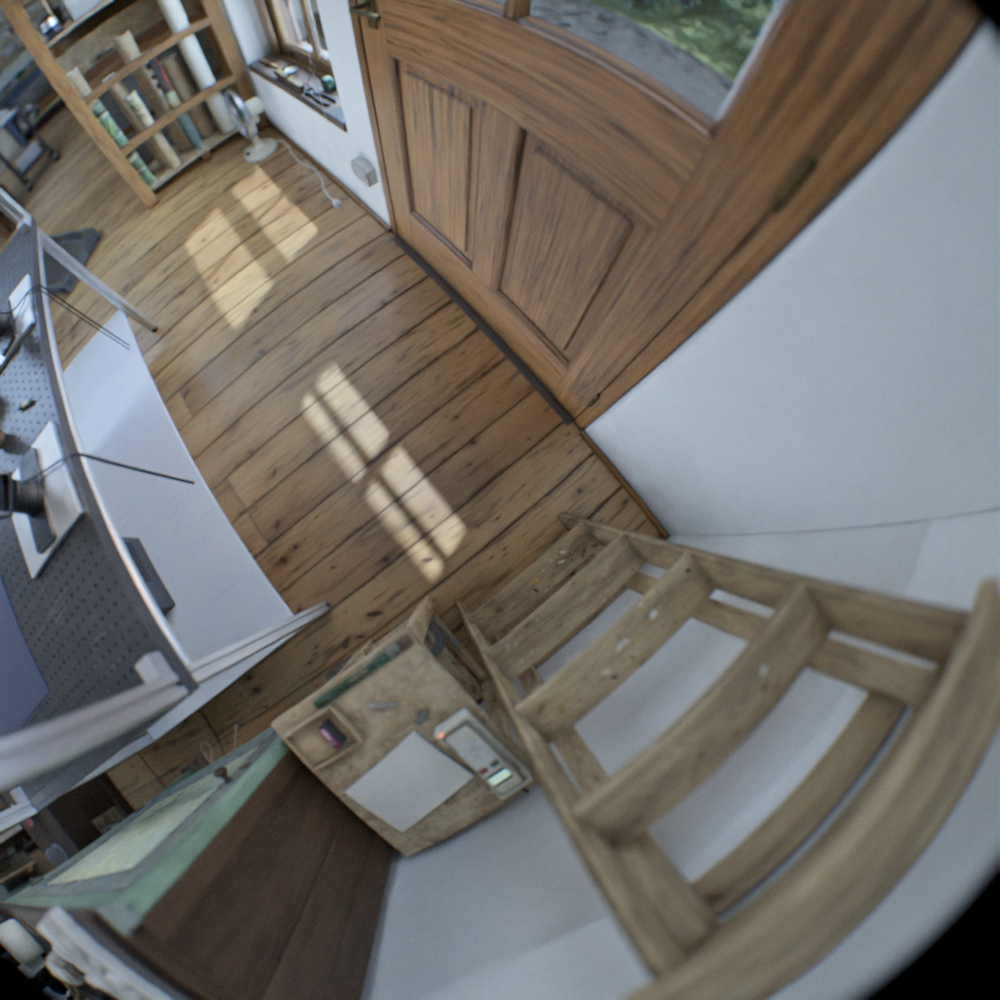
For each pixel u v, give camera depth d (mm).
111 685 460
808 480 611
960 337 219
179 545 1100
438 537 1345
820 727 306
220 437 1405
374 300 1513
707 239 507
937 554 309
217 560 1095
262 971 169
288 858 406
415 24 559
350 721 629
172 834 349
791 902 85
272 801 496
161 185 1698
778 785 285
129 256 1593
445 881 474
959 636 145
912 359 304
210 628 1053
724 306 575
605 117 481
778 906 90
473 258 1205
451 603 1303
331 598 1300
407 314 1501
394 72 753
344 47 774
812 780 236
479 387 1446
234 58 1233
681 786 308
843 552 526
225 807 405
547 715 555
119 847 383
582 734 709
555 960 218
